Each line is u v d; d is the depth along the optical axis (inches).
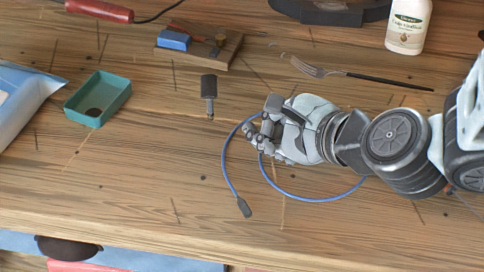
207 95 34.20
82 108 36.92
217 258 31.90
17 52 40.46
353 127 26.94
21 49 40.66
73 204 32.44
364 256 30.41
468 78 22.38
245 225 31.59
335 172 33.89
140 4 43.92
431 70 39.39
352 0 44.29
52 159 34.46
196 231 31.35
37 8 43.58
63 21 42.62
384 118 25.97
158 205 32.41
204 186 33.24
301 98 29.62
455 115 24.07
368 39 41.41
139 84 38.48
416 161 24.48
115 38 41.42
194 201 32.58
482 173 23.32
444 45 41.02
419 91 38.12
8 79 35.51
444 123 24.86
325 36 41.63
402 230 31.41
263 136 30.71
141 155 34.67
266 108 27.37
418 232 31.34
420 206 32.40
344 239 31.05
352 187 33.21
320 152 28.42
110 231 31.89
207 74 35.33
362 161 27.38
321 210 32.22
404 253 30.53
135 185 33.27
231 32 40.84
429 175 25.18
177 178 33.59
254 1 44.18
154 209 32.24
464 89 22.80
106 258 37.98
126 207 32.32
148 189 33.10
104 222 31.70
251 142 32.38
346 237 31.13
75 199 32.65
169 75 39.03
